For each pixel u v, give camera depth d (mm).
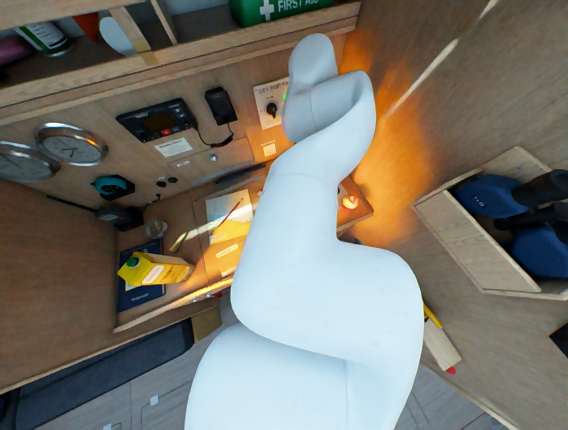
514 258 286
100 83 361
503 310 400
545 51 226
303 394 129
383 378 104
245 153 747
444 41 314
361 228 900
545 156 259
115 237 709
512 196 264
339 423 122
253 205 755
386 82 451
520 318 374
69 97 360
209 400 128
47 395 799
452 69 319
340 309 94
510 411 489
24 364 377
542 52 228
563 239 232
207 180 797
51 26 386
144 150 552
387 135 514
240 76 483
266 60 475
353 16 448
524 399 437
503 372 462
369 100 176
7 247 421
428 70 354
